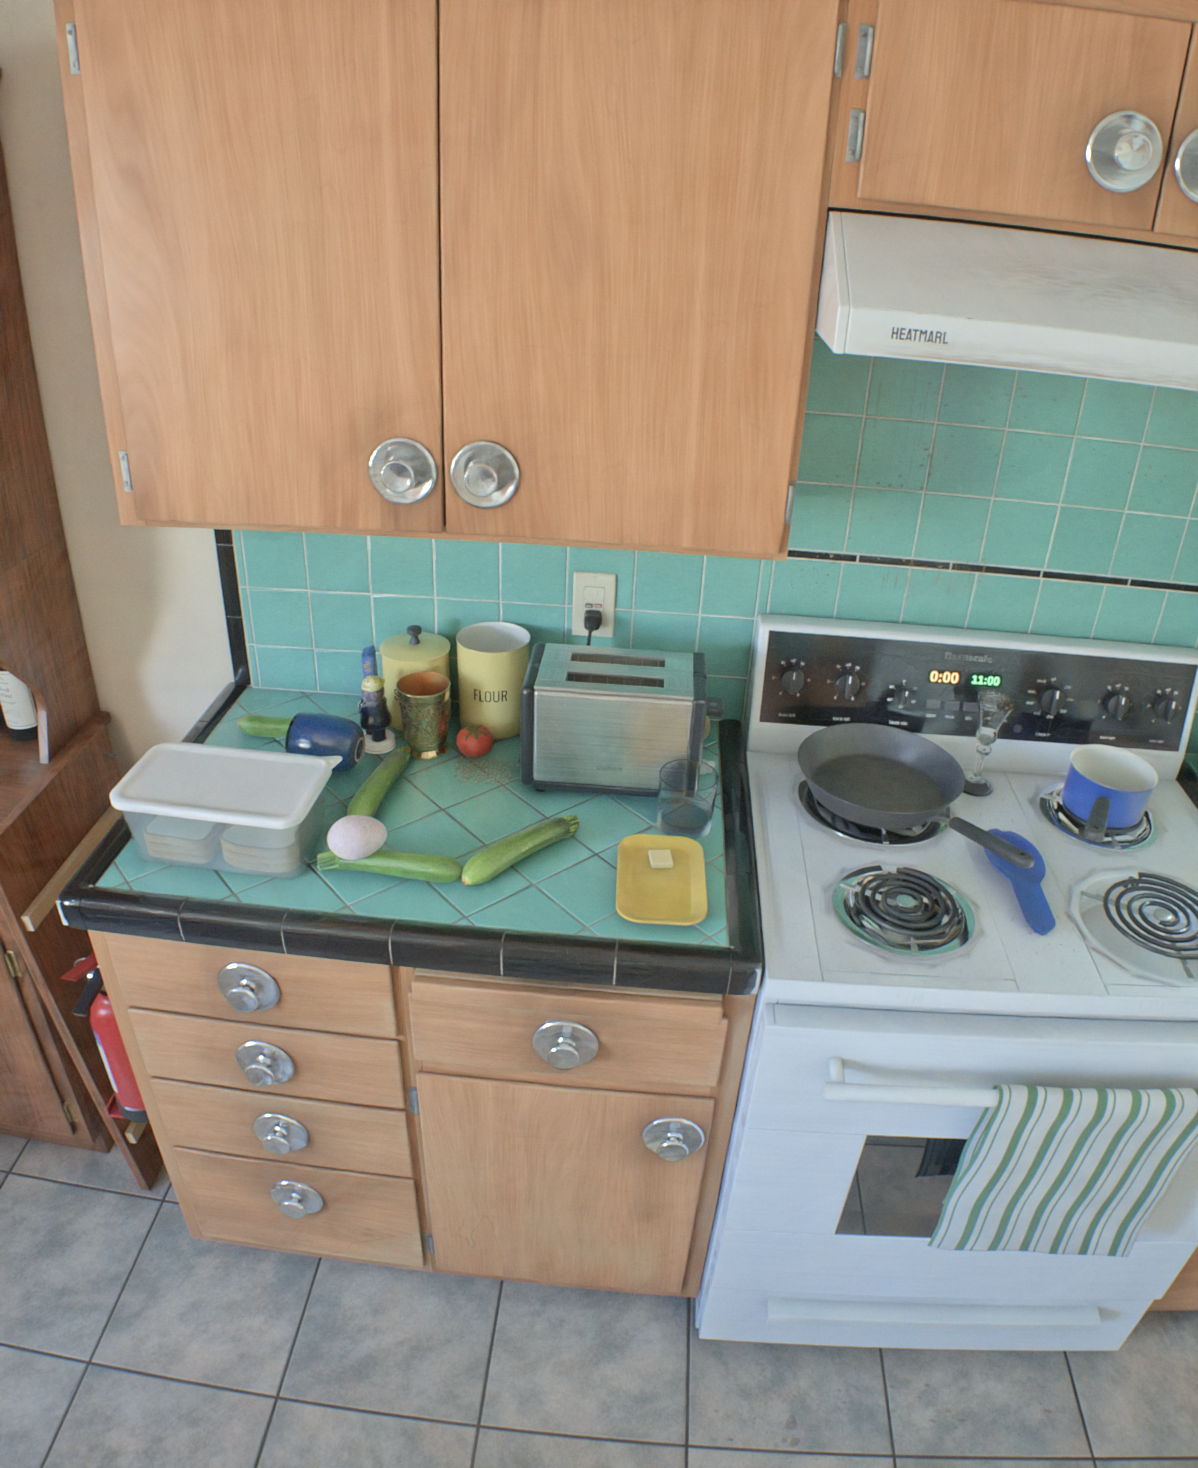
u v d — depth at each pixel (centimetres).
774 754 169.4
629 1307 173.9
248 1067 139.8
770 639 163.1
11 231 144.5
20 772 168.2
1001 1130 119.7
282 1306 170.3
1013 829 152.3
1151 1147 120.6
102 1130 193.0
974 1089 119.7
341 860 136.0
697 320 117.2
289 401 125.7
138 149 111.3
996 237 108.0
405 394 124.2
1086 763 158.6
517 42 103.5
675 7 100.6
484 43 103.8
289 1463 146.2
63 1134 189.2
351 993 134.3
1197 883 141.1
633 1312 173.1
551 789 154.9
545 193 111.4
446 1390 158.8
